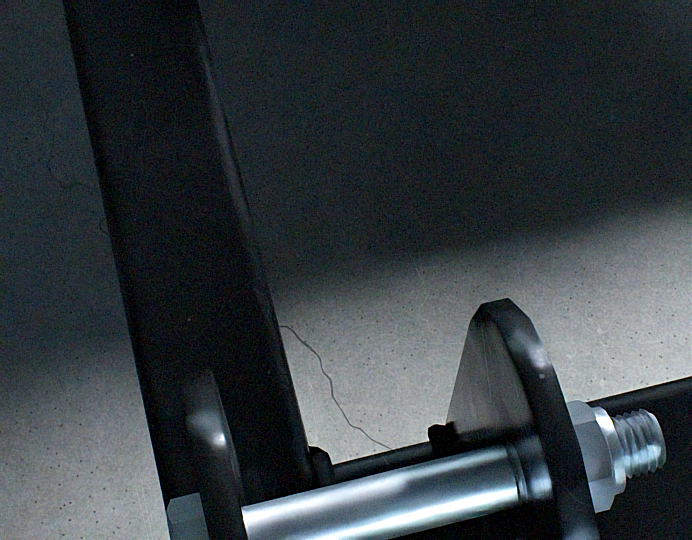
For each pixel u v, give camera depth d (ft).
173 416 1.595
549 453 1.051
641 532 1.538
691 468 1.565
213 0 4.121
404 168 3.892
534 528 1.163
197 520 1.129
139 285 1.659
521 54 4.035
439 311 3.721
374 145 3.922
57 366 3.672
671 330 3.692
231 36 4.071
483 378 1.240
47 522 3.507
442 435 1.567
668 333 3.689
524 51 4.039
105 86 1.766
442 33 4.066
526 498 1.171
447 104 3.972
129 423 3.608
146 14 1.807
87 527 3.501
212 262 1.669
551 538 1.101
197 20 1.809
